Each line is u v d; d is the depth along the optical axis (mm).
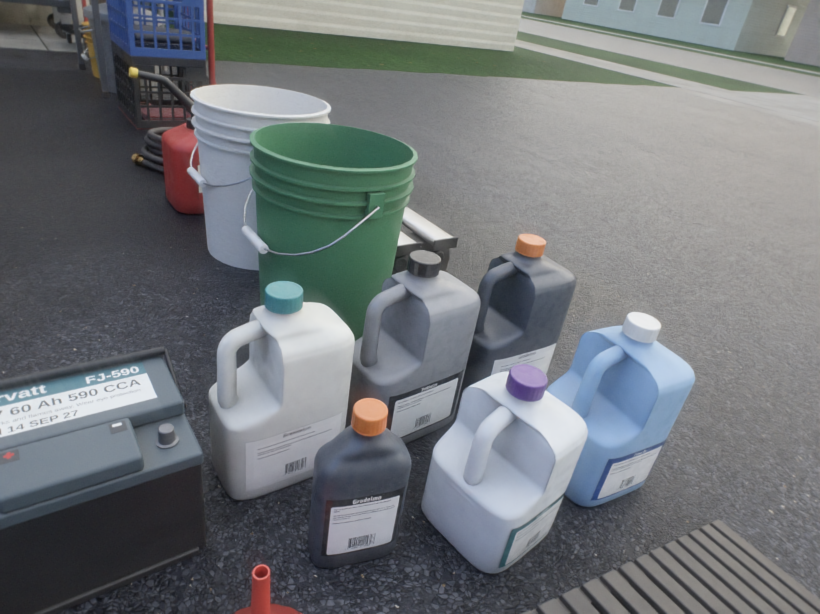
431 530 772
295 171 918
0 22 3839
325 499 634
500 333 950
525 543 727
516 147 2839
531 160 2651
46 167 1705
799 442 1064
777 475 974
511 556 715
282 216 971
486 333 953
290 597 662
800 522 885
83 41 3362
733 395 1170
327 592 674
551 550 772
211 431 772
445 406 922
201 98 1281
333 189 919
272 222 993
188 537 674
